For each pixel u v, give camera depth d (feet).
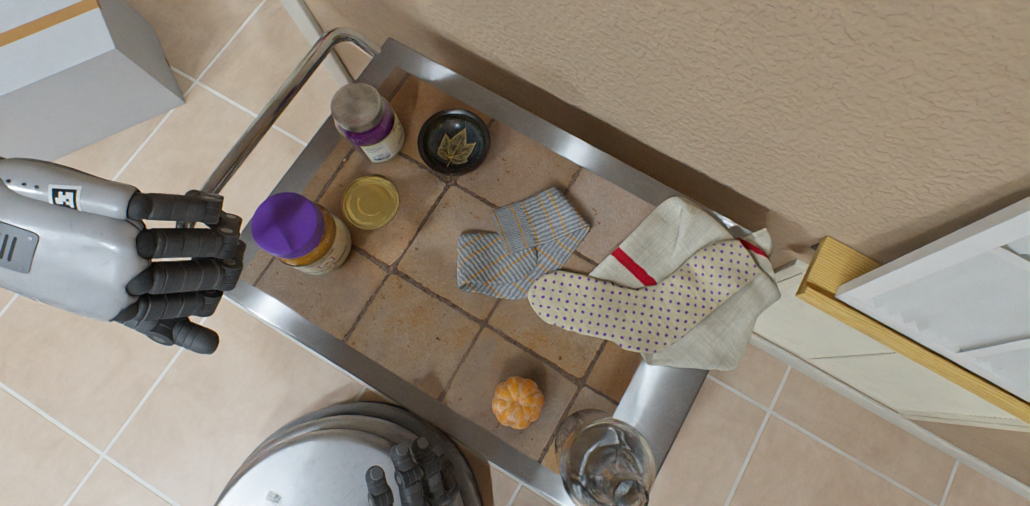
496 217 2.504
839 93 1.843
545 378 2.348
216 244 1.570
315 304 2.411
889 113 1.804
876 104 1.799
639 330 2.352
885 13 1.497
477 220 2.518
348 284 2.435
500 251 2.456
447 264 2.465
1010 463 4.339
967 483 4.874
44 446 4.829
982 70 1.494
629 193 2.562
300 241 2.083
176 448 4.842
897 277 2.244
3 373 4.977
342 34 2.666
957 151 1.794
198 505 4.731
